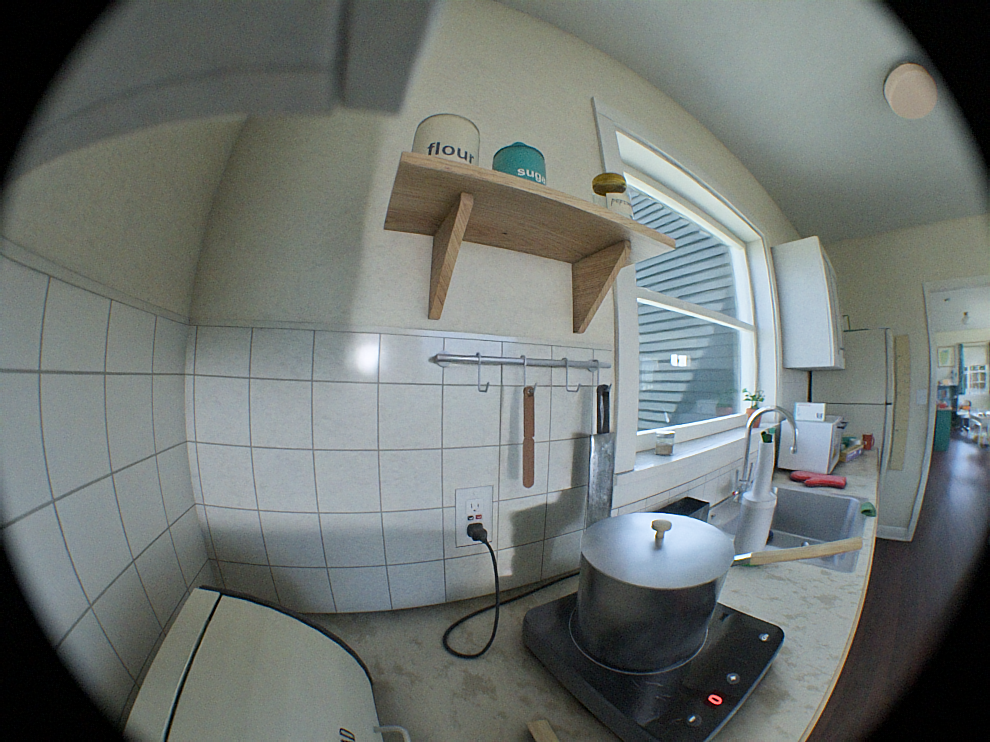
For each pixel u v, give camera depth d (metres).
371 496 0.476
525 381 0.549
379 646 0.365
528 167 0.456
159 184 0.205
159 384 0.275
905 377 1.080
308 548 0.422
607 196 0.532
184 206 0.282
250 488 0.391
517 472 0.587
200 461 0.355
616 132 0.784
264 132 0.399
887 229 1.105
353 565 0.452
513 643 0.404
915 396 0.974
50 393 0.074
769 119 0.870
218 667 0.118
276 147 0.414
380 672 0.307
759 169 1.264
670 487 0.774
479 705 0.266
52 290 0.070
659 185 1.013
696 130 1.041
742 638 0.255
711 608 0.268
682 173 0.922
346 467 0.463
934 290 0.752
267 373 0.417
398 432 0.502
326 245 0.463
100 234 0.125
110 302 0.161
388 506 0.487
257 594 0.367
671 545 0.339
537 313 0.622
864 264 1.421
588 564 0.350
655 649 0.259
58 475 0.070
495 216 0.466
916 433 0.924
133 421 0.209
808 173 1.096
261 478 0.401
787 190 1.341
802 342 1.131
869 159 0.682
